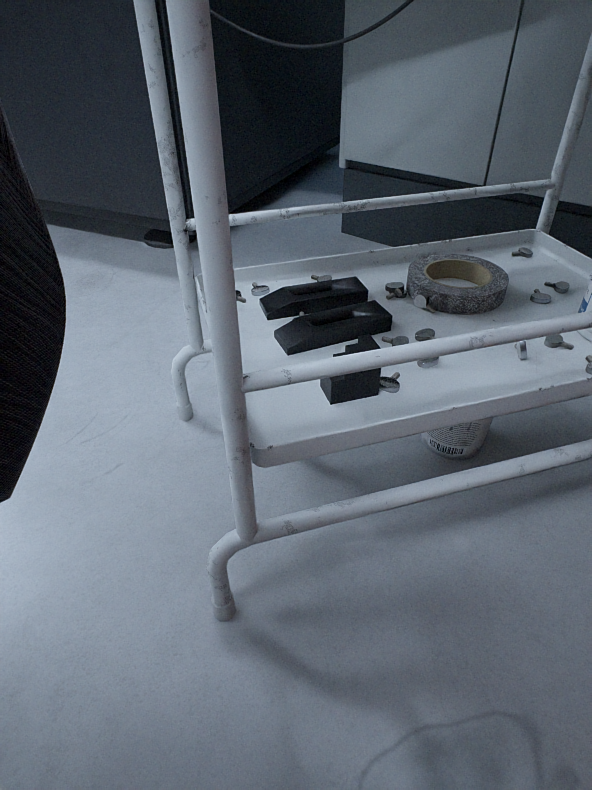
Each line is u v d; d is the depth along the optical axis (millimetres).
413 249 713
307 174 1750
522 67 893
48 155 1182
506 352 540
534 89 898
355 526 610
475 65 937
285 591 546
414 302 614
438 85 993
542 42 858
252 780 416
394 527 609
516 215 1038
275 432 446
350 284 622
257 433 446
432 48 968
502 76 919
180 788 412
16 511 633
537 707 456
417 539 595
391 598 538
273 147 1403
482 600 536
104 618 524
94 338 943
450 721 448
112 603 537
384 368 519
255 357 537
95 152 1123
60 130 1128
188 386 827
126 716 453
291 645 501
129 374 854
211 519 620
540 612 525
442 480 502
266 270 668
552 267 700
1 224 163
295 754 430
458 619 520
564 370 514
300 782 415
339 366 371
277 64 1314
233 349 332
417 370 516
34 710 458
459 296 588
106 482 668
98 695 467
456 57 950
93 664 489
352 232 1312
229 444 384
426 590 545
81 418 768
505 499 640
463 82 963
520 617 521
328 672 481
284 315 598
